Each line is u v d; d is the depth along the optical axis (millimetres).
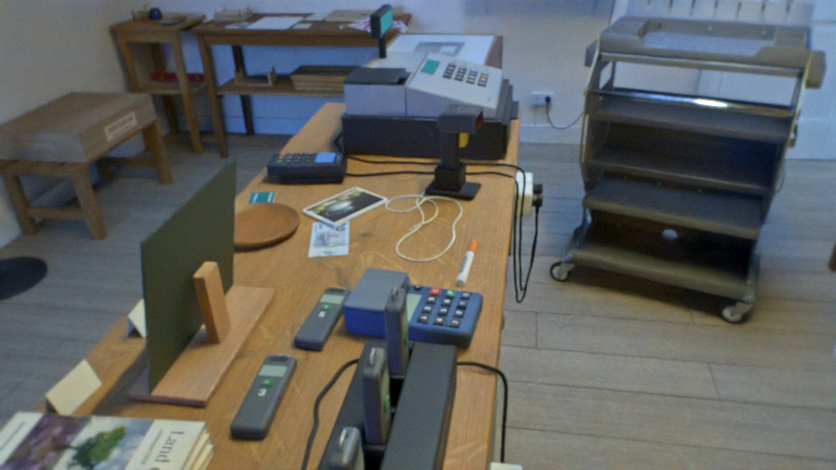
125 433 747
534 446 1941
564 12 3729
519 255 1628
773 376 2180
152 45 4134
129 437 742
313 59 4119
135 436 743
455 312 936
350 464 538
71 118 3110
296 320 991
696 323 2446
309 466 743
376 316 925
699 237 2733
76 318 2581
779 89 3594
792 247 2915
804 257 2838
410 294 984
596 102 2391
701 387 2143
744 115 2352
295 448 767
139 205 3480
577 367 2246
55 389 815
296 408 826
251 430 772
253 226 1253
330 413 816
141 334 971
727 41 2296
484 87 1584
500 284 1063
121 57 3952
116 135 3177
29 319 2584
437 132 1509
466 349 920
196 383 851
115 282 2809
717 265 2571
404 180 1439
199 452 741
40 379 2266
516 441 1960
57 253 3046
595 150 2564
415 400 727
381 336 942
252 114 4386
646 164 2510
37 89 3294
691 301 2571
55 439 742
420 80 1532
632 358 2280
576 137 4075
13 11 3112
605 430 1989
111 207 3468
